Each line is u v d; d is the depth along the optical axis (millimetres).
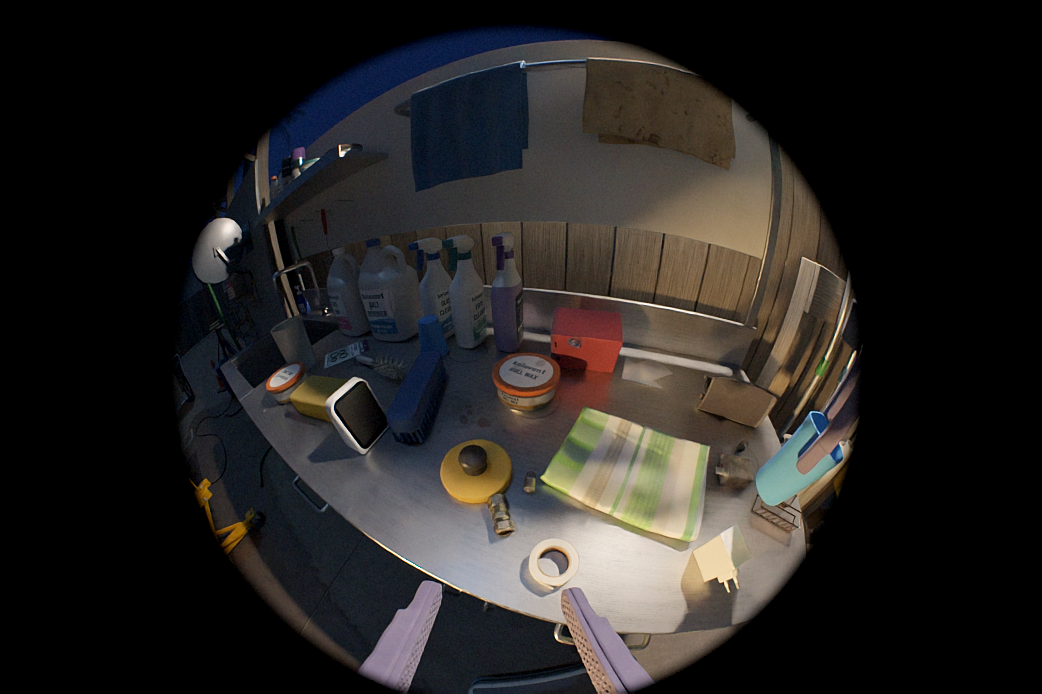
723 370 516
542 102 357
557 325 481
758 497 241
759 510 224
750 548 184
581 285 758
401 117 440
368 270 583
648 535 244
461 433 405
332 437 387
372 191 612
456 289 544
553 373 451
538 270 780
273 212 599
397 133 475
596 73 218
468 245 528
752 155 245
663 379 501
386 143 500
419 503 298
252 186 630
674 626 139
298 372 480
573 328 472
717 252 533
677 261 603
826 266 337
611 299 583
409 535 258
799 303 353
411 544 248
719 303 609
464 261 537
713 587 162
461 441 391
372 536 249
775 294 502
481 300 604
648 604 172
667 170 367
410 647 50
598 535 255
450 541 256
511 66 244
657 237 589
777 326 545
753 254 378
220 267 719
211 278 674
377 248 591
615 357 483
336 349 675
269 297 1116
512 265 525
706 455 297
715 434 360
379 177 576
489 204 551
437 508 293
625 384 494
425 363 476
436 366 476
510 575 222
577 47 227
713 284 588
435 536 260
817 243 325
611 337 449
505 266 521
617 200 450
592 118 286
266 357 877
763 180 267
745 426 362
